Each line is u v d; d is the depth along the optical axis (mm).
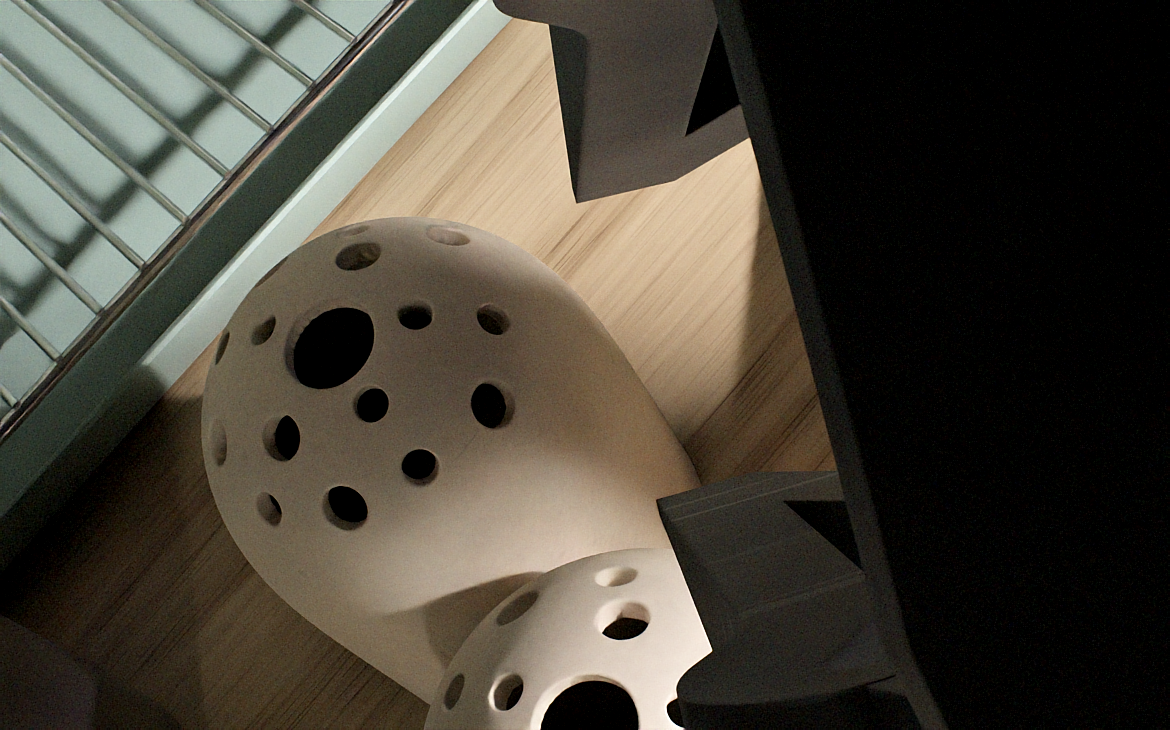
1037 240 69
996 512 68
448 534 325
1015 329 69
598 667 288
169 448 459
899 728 104
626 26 129
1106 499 69
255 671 428
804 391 416
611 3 122
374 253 339
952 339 68
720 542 156
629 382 360
